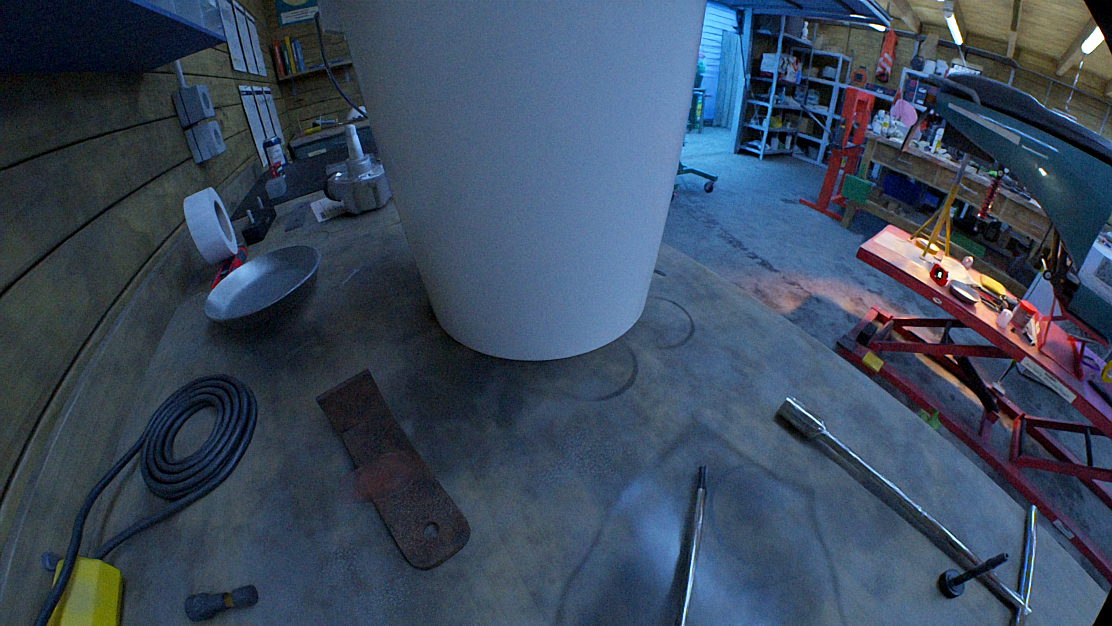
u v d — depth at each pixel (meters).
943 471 0.162
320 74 1.927
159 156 0.409
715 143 4.842
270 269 0.400
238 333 0.326
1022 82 1.583
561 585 0.156
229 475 0.198
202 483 0.185
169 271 0.380
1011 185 1.216
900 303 1.683
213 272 0.451
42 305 0.161
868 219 2.712
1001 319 0.758
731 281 1.908
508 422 0.237
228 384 0.250
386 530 0.179
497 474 0.208
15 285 0.132
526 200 0.188
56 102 0.170
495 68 0.141
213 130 0.552
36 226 0.158
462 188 0.188
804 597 0.132
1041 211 1.038
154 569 0.135
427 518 0.181
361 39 0.151
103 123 0.259
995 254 1.616
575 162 0.176
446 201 0.197
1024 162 0.561
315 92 1.975
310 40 1.763
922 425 0.194
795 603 0.131
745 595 0.140
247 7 1.087
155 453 0.190
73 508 0.132
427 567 0.160
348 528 0.178
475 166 0.177
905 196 2.291
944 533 0.125
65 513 0.123
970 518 0.131
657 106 0.172
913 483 0.163
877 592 0.122
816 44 3.447
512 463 0.213
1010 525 0.115
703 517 0.168
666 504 0.186
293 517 0.180
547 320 0.249
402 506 0.186
